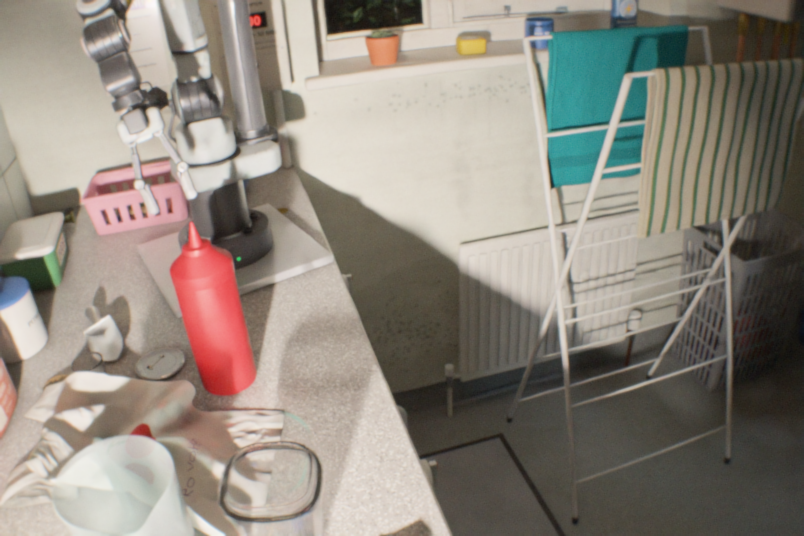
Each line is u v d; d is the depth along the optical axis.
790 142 1.226
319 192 1.635
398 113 1.584
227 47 1.052
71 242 1.307
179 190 1.311
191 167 1.038
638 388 2.072
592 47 1.416
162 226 1.332
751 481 1.661
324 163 1.601
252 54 1.068
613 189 1.855
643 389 2.064
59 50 1.310
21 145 1.385
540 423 1.985
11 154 1.361
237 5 1.013
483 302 1.843
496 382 2.109
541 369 2.134
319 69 1.538
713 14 1.651
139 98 0.710
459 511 1.709
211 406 0.826
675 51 1.481
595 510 1.664
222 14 1.023
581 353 2.148
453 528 1.660
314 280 1.086
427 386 2.037
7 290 0.930
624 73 1.472
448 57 1.548
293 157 1.574
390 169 1.653
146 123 0.705
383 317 1.871
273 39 1.352
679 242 2.026
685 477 1.716
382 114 1.576
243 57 1.058
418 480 0.692
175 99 0.994
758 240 2.069
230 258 0.784
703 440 1.828
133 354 0.939
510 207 1.797
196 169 1.032
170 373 0.884
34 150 1.399
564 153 1.539
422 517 0.647
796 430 1.799
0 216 1.241
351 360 0.890
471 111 1.628
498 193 1.765
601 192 1.850
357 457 0.730
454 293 1.892
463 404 2.098
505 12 1.678
